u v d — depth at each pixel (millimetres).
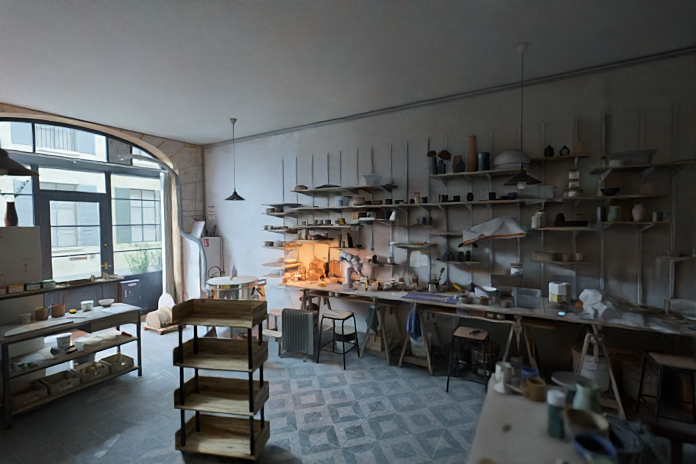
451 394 3285
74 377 3338
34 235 3382
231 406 2459
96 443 2620
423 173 4555
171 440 2645
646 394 3082
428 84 3959
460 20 2690
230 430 2656
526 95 3888
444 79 3823
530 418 1500
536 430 1415
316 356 4246
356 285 4687
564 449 1297
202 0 2408
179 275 6618
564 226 3398
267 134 6005
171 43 2981
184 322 2451
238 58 3270
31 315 3364
